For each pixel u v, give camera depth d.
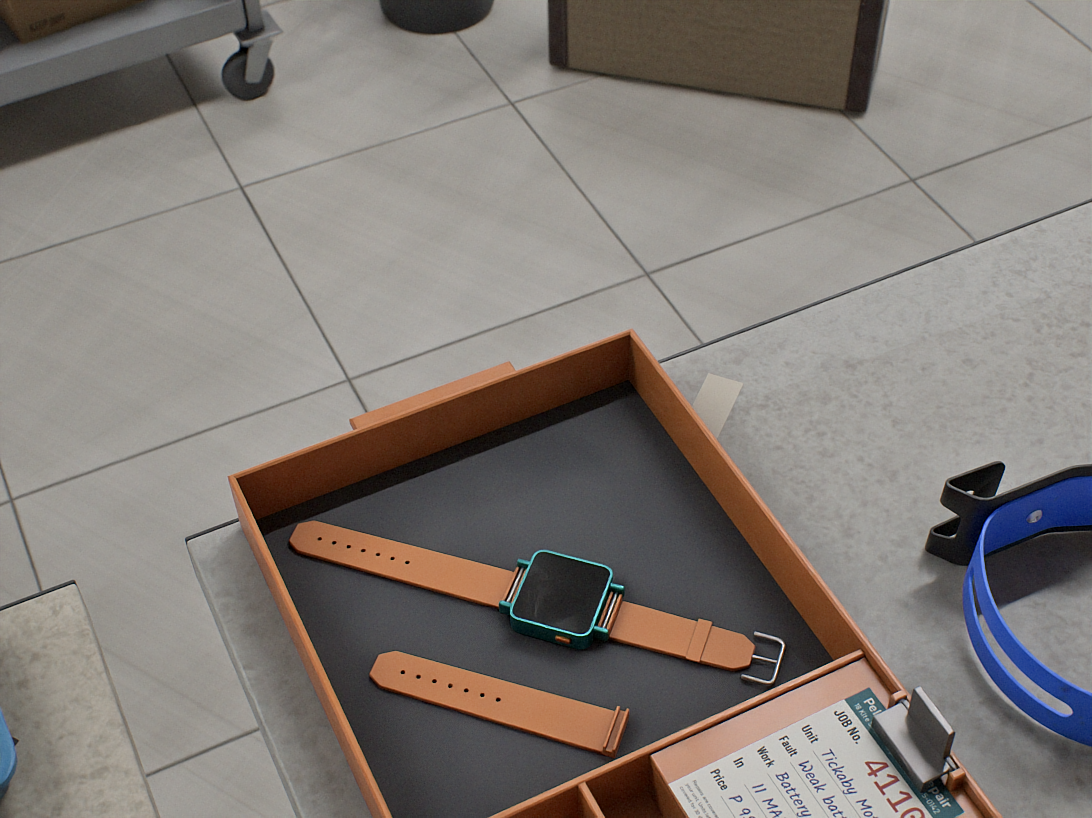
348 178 2.097
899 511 0.699
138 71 2.277
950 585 0.670
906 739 0.577
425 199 2.064
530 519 0.695
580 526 0.692
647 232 2.009
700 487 0.705
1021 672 0.640
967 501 0.644
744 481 0.666
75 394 1.835
